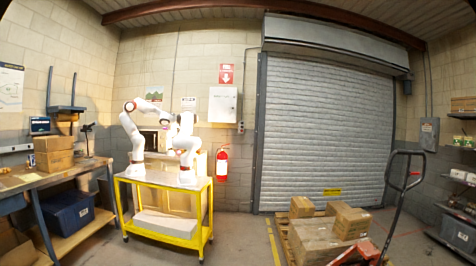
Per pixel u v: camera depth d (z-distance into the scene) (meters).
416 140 2.181
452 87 1.394
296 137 2.449
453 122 1.432
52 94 1.329
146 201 2.077
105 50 2.108
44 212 0.985
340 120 2.412
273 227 2.215
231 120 2.353
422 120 1.967
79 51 1.604
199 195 1.379
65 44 1.349
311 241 1.324
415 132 2.207
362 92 2.352
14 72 0.809
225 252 1.676
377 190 2.507
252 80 2.441
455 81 1.329
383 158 2.459
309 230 1.503
